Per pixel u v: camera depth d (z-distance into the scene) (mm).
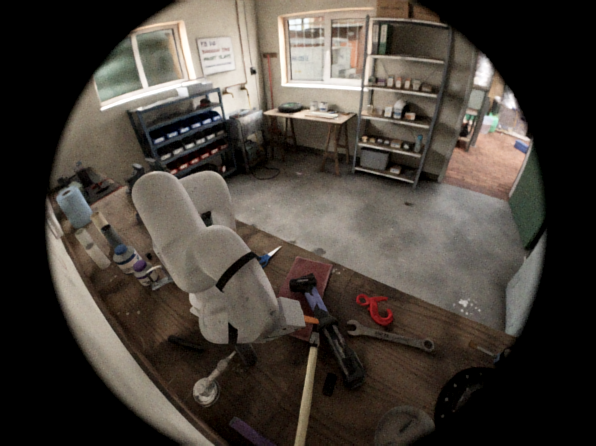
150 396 287
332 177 3160
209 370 563
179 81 2546
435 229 2227
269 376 550
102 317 453
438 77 2271
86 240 820
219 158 3350
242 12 2710
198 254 282
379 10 1936
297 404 497
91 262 882
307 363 572
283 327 371
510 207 2425
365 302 687
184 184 401
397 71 2476
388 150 2737
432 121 2267
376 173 3008
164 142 2282
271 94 3544
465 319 626
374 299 681
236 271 279
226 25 2611
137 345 611
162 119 2300
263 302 295
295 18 2816
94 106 1769
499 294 1586
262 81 3537
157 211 295
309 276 734
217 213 487
